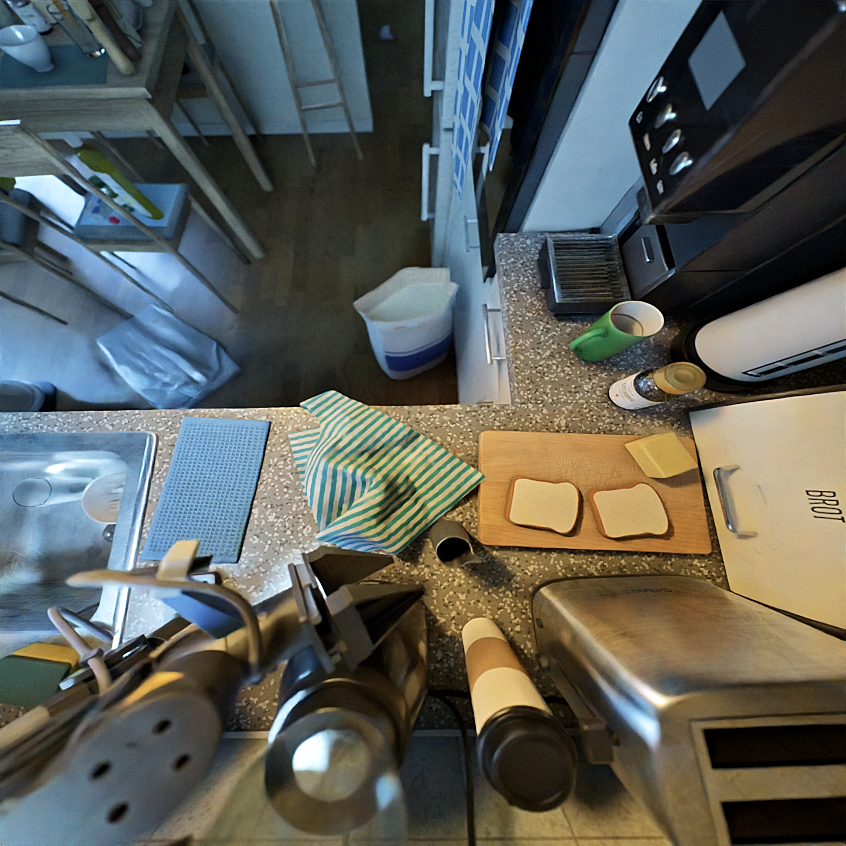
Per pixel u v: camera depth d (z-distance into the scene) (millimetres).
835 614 294
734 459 373
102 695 191
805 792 184
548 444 409
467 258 949
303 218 1662
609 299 428
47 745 163
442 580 387
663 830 188
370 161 1760
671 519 383
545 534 381
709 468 401
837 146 218
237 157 1779
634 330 415
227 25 1378
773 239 309
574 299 429
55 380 1440
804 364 355
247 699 358
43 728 173
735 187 249
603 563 390
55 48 895
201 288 1558
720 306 443
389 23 2068
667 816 185
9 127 690
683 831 181
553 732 217
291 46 1450
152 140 1821
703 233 325
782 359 355
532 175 428
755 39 191
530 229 516
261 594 385
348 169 1747
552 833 252
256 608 225
